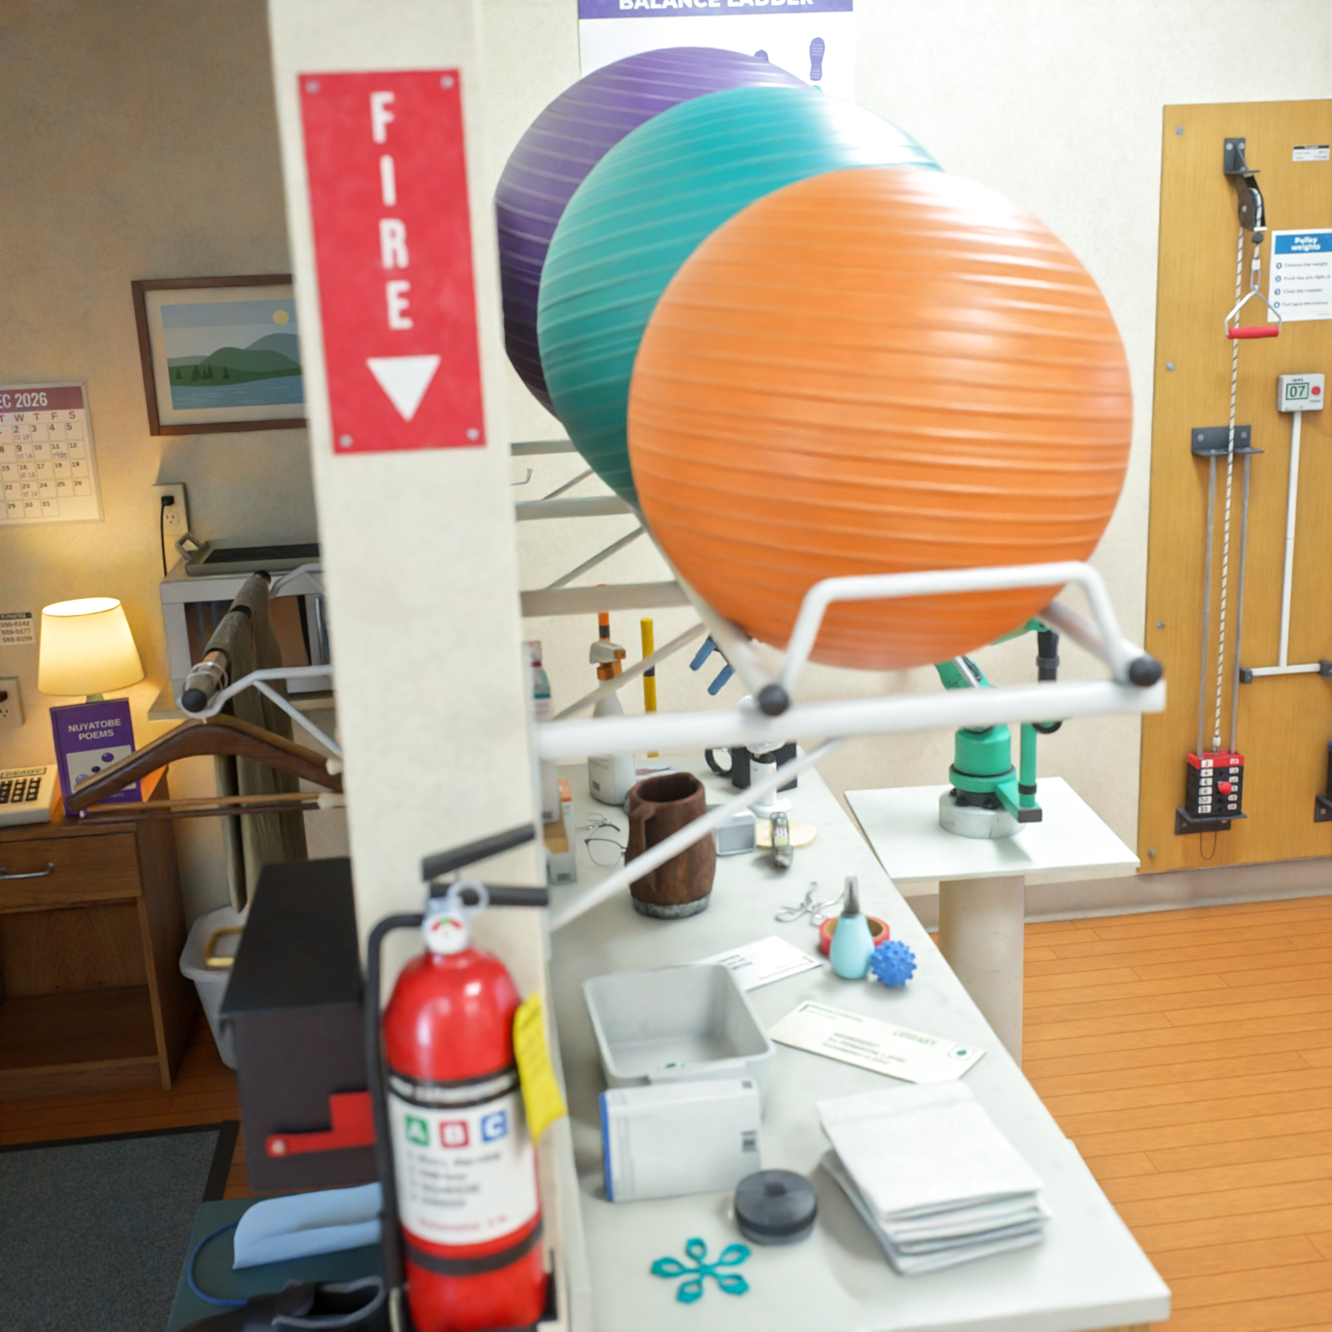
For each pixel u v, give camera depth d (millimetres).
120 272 3495
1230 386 3867
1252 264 3662
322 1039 1307
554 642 3829
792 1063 1842
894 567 1285
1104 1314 1423
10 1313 2801
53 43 3365
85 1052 3527
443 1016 1144
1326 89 3737
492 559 1179
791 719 1254
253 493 3651
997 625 1371
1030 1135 1679
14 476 3569
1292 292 3827
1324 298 3841
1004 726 2654
